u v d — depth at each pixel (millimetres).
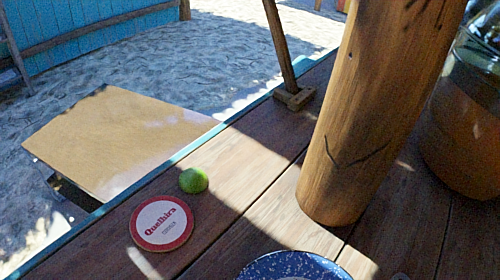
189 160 441
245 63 2674
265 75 2491
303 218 369
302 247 336
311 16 4149
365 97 232
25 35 2108
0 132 1777
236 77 2444
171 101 2129
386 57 201
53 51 2426
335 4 4736
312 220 366
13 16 1927
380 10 187
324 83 651
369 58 213
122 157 1055
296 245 338
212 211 372
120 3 2756
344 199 315
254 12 4080
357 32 216
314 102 584
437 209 379
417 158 468
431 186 416
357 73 229
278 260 309
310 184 343
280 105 568
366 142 257
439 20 167
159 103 1337
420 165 454
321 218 354
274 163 445
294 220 366
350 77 237
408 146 492
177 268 308
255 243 339
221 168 432
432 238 340
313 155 329
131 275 296
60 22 2331
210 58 2718
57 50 2456
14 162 1561
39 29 2192
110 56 2739
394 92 215
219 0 4601
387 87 215
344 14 4490
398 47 191
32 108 2014
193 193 390
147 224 345
